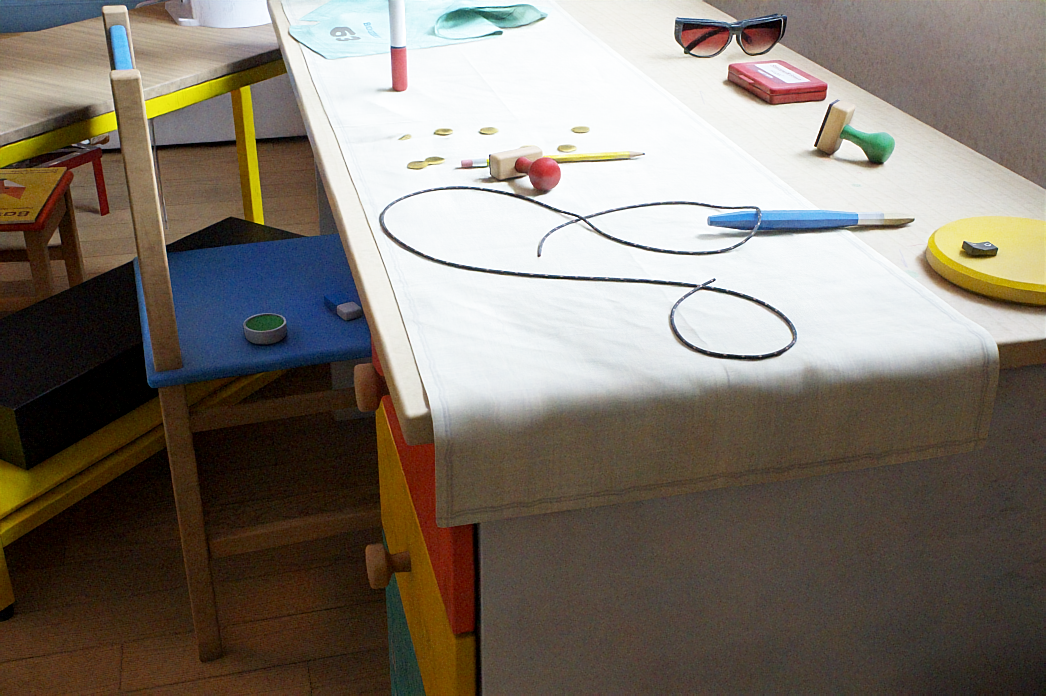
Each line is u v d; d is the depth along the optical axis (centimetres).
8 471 168.0
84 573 171.9
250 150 232.0
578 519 81.7
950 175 110.7
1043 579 96.5
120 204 299.0
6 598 161.7
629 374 76.2
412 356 78.7
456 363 77.7
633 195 105.1
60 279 259.6
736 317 84.0
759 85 131.5
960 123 144.5
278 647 158.7
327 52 146.8
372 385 93.9
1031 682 102.0
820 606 91.5
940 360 80.2
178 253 165.4
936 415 81.3
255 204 237.0
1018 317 84.7
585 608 85.5
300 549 177.1
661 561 85.3
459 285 88.2
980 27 138.8
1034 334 82.4
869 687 97.1
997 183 108.9
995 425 87.6
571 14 168.0
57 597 167.2
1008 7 133.7
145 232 128.4
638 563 84.9
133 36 186.0
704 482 79.0
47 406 168.1
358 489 190.9
